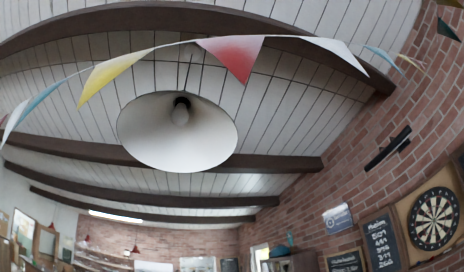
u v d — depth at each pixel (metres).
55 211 3.077
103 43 0.696
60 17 0.387
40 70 0.639
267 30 0.652
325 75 1.028
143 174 1.799
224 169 1.516
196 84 1.018
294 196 2.279
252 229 3.606
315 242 1.669
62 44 0.594
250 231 3.713
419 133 0.720
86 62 0.746
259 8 0.696
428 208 0.520
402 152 0.865
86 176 1.790
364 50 0.860
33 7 0.292
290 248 2.122
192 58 0.846
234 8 0.691
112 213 2.765
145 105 0.431
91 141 1.285
